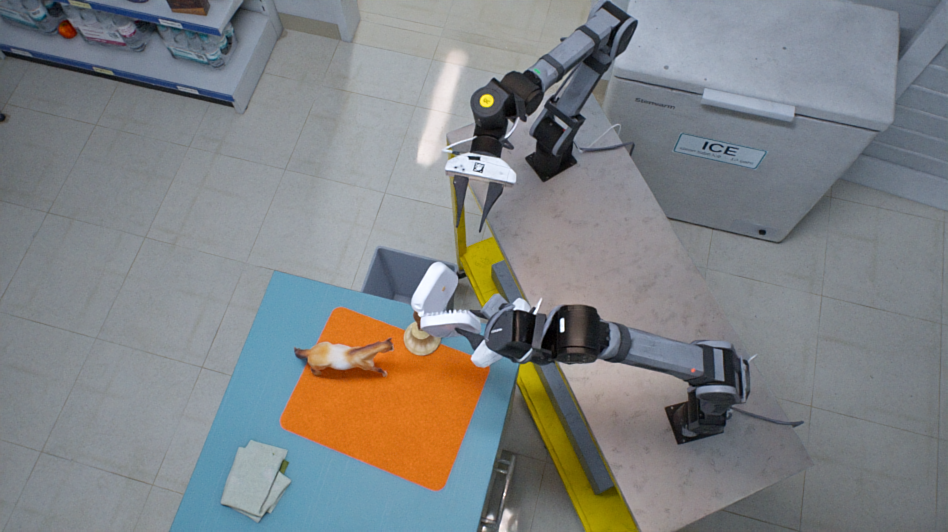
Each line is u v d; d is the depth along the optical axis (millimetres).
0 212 2791
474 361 1152
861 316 2558
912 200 2717
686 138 2215
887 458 2371
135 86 3005
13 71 3048
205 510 1493
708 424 1333
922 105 2320
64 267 2697
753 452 1496
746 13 2055
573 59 1391
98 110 2963
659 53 2008
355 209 2764
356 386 1583
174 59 2880
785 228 2527
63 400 2504
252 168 2843
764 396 1540
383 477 1511
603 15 1438
